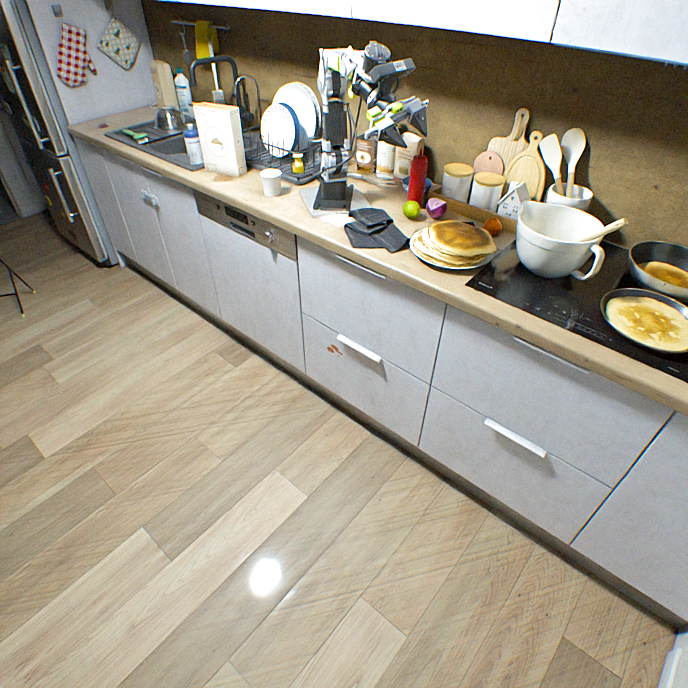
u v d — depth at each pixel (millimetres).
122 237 2636
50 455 1854
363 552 1577
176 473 1803
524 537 1619
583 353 1041
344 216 1533
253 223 1668
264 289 1872
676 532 1143
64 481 1764
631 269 1242
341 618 1418
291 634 1382
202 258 2096
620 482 1186
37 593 1451
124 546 1578
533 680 1291
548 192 1376
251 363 2274
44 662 1305
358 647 1358
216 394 2118
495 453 1455
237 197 1642
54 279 2817
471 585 1496
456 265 1269
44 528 1618
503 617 1421
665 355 1030
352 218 1524
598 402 1103
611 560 1355
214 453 1876
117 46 2293
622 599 1457
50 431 1944
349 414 2038
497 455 1454
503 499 1552
